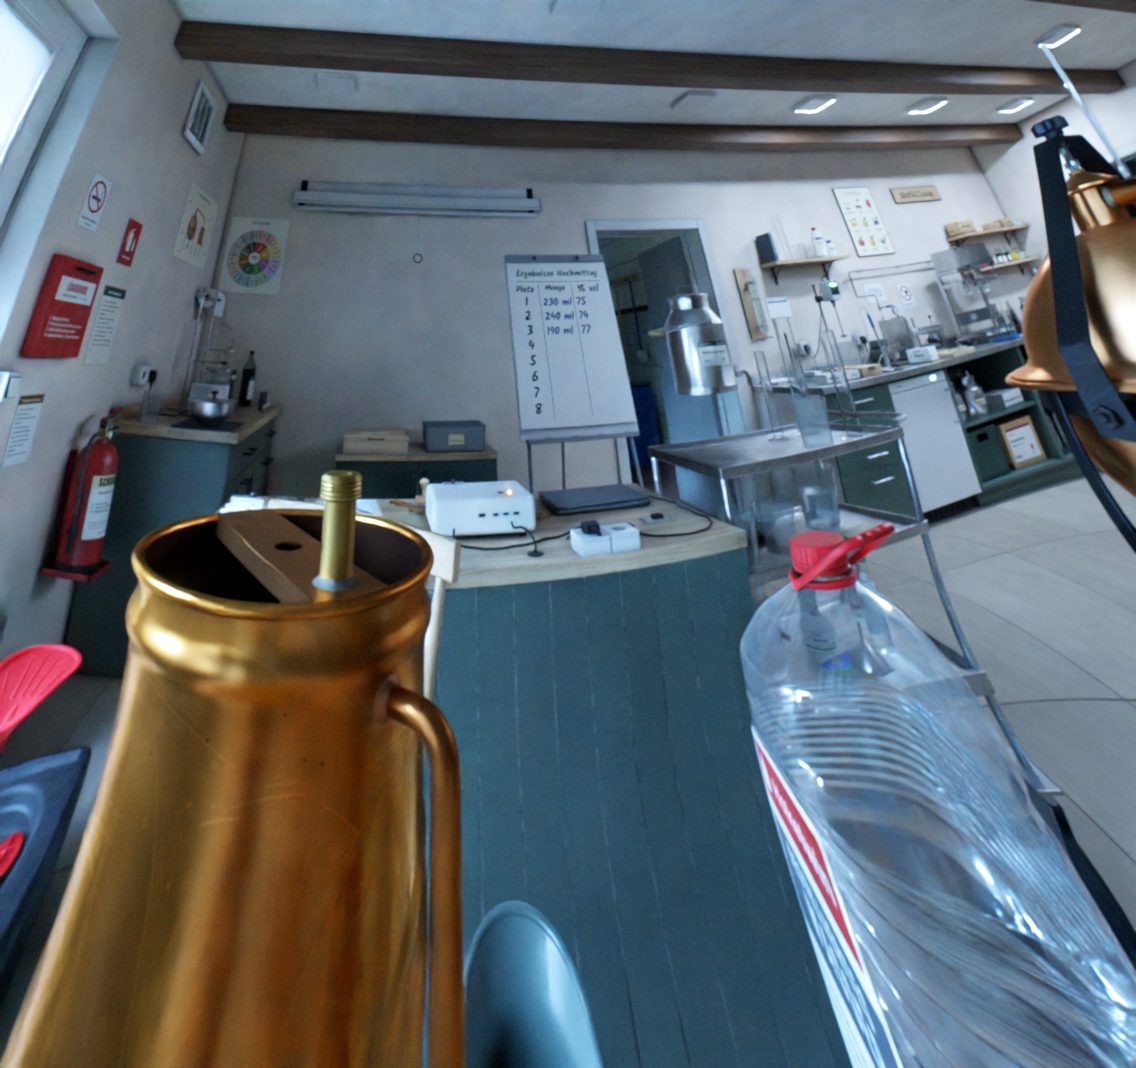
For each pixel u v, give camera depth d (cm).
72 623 131.8
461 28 254.4
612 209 372.1
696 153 409.9
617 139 348.5
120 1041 8.8
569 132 347.8
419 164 377.5
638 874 66.8
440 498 120.9
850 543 31.0
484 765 72.8
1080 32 266.3
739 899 67.0
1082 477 217.8
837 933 23.3
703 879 67.4
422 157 381.3
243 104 331.1
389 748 12.0
